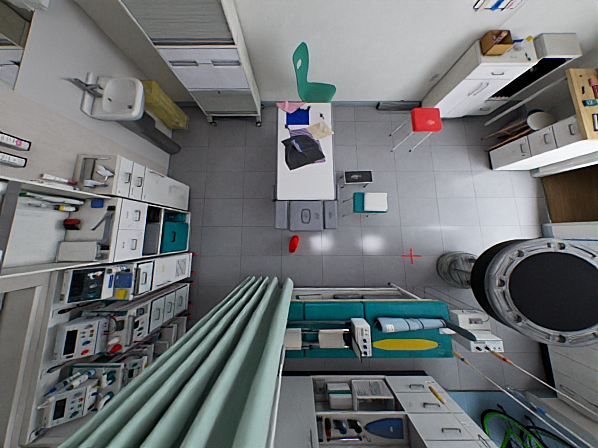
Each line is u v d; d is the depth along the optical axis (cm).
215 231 203.8
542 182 211.9
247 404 42.8
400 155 217.4
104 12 131.8
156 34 125.6
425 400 146.6
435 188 211.2
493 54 146.5
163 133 192.6
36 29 106.9
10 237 91.9
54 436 100.6
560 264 124.5
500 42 147.3
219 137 221.1
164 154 209.2
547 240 126.4
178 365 57.1
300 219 135.2
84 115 130.7
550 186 211.5
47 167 107.4
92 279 112.1
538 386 180.3
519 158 185.6
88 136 128.6
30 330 99.4
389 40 151.4
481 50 148.1
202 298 193.0
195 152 218.2
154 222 156.0
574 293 121.6
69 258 109.2
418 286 194.7
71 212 115.8
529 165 197.4
